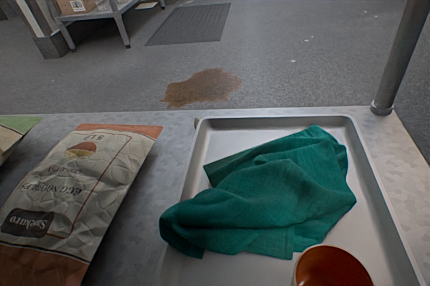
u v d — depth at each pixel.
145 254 0.433
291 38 1.668
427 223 0.419
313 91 1.194
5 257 0.395
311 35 1.669
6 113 1.358
